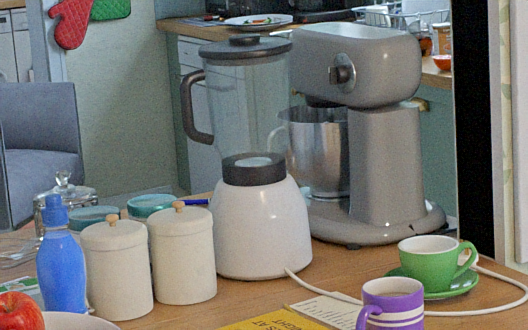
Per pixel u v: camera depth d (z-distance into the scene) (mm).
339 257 2059
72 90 5112
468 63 1957
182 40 5269
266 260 1950
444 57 3682
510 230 1955
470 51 1947
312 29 2203
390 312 1589
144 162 5512
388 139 2074
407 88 2066
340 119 2374
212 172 5206
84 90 5320
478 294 1844
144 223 1969
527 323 1720
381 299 1588
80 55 5283
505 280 1885
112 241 1808
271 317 1729
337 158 2196
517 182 1930
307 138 2195
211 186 5240
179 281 1878
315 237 2155
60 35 5166
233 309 1856
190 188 5503
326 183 2227
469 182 2010
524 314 1753
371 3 5012
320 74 2158
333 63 2112
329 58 2121
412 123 2092
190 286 1881
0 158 4532
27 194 4714
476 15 1918
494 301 1811
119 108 5410
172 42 5398
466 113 1985
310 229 2156
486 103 1934
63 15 5160
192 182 5410
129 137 5457
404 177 2102
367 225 2100
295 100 4485
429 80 3678
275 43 1932
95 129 5375
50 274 1641
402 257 1842
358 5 4997
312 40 2168
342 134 2183
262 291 1924
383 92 2046
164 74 5482
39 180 4832
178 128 5504
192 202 2426
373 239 2084
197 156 5314
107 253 1814
